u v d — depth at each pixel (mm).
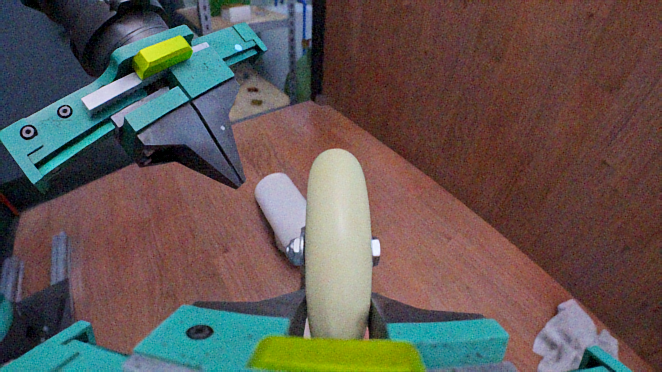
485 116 481
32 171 89
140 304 398
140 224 519
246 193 602
